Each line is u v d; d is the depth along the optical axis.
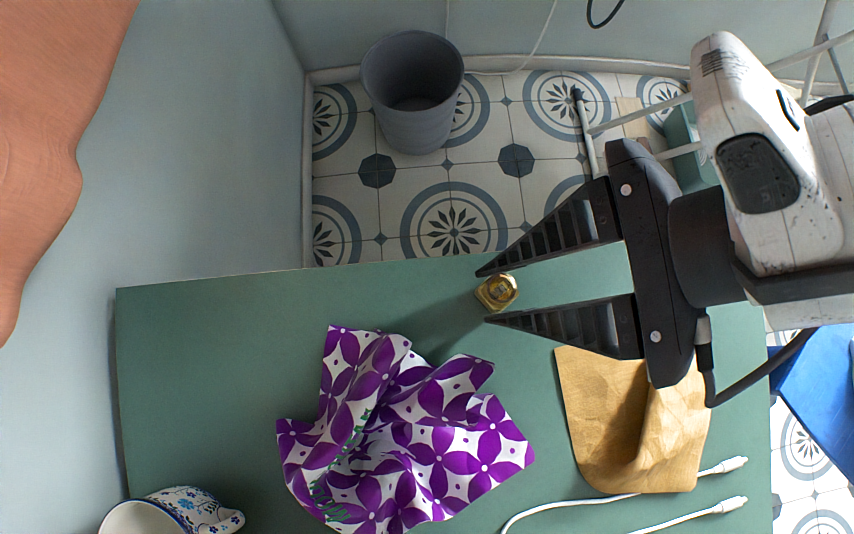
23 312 0.239
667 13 0.906
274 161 0.867
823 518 0.983
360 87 1.185
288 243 0.939
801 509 0.988
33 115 0.204
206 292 0.326
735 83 0.094
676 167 1.137
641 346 0.201
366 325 0.324
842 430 0.450
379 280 0.329
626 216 0.191
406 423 0.311
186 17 0.470
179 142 0.483
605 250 0.335
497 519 0.300
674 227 0.164
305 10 0.868
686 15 0.904
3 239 0.181
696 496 0.301
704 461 0.306
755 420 0.311
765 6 0.837
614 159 0.192
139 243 0.397
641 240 0.186
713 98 0.098
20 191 0.180
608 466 0.292
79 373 0.287
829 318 0.114
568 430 0.312
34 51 0.197
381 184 1.137
